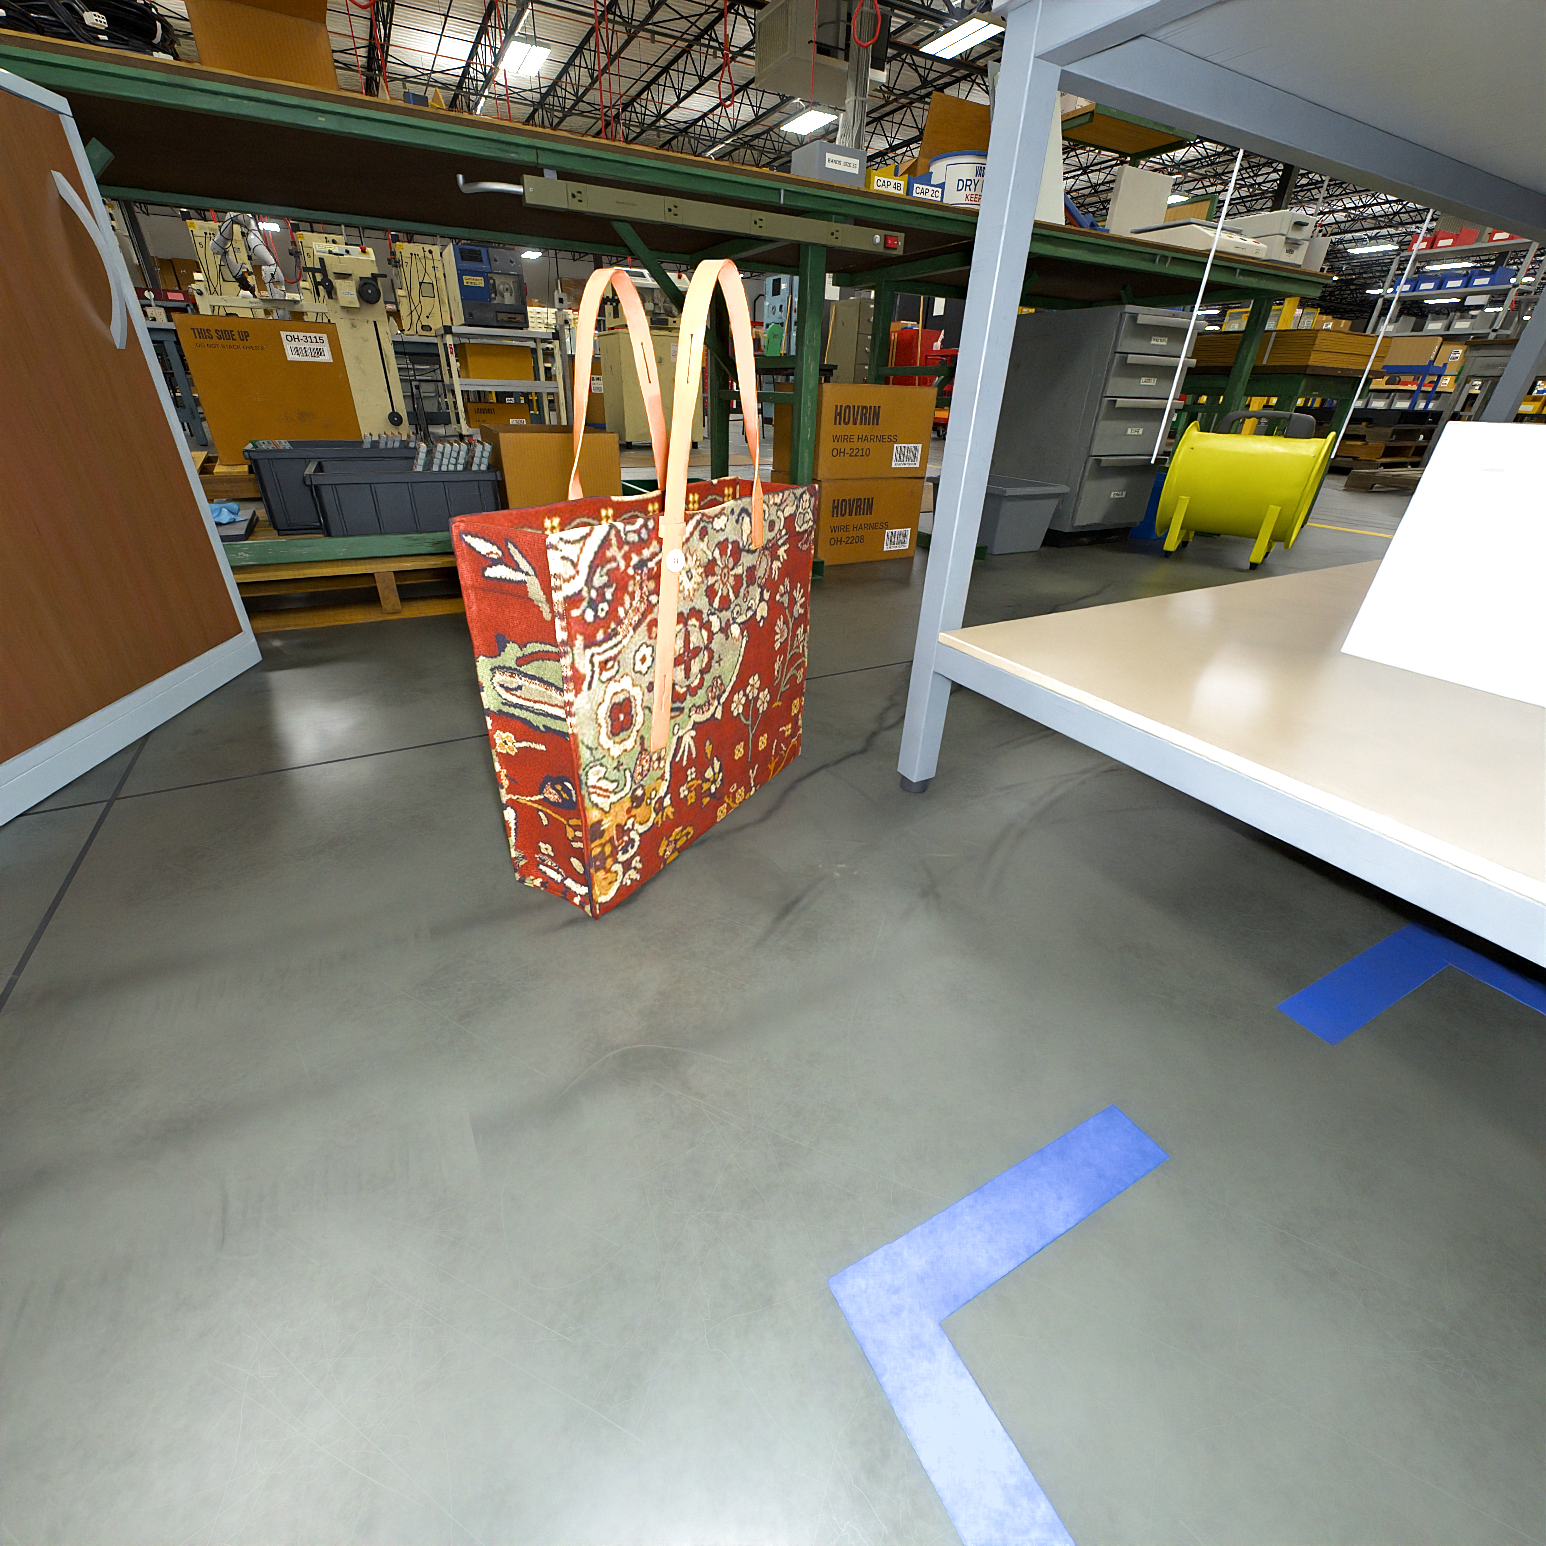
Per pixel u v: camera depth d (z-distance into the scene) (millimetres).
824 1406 370
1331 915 739
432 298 5649
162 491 1070
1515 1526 337
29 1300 401
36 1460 343
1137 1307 414
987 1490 343
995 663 753
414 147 1289
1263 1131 517
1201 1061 570
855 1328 400
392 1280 416
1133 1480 348
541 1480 342
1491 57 634
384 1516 329
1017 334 2475
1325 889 779
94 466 949
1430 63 648
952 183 1703
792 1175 478
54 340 893
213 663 1173
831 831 853
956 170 1688
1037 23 565
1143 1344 398
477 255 4653
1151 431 2410
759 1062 557
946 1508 337
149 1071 535
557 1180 470
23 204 855
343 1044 561
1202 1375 386
